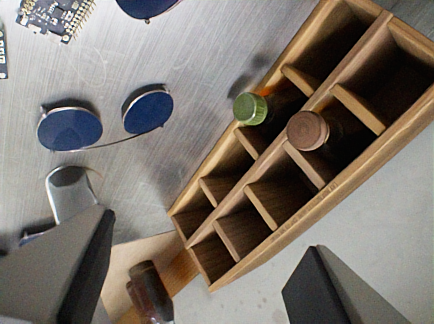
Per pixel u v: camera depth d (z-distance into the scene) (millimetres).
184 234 412
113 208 337
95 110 211
